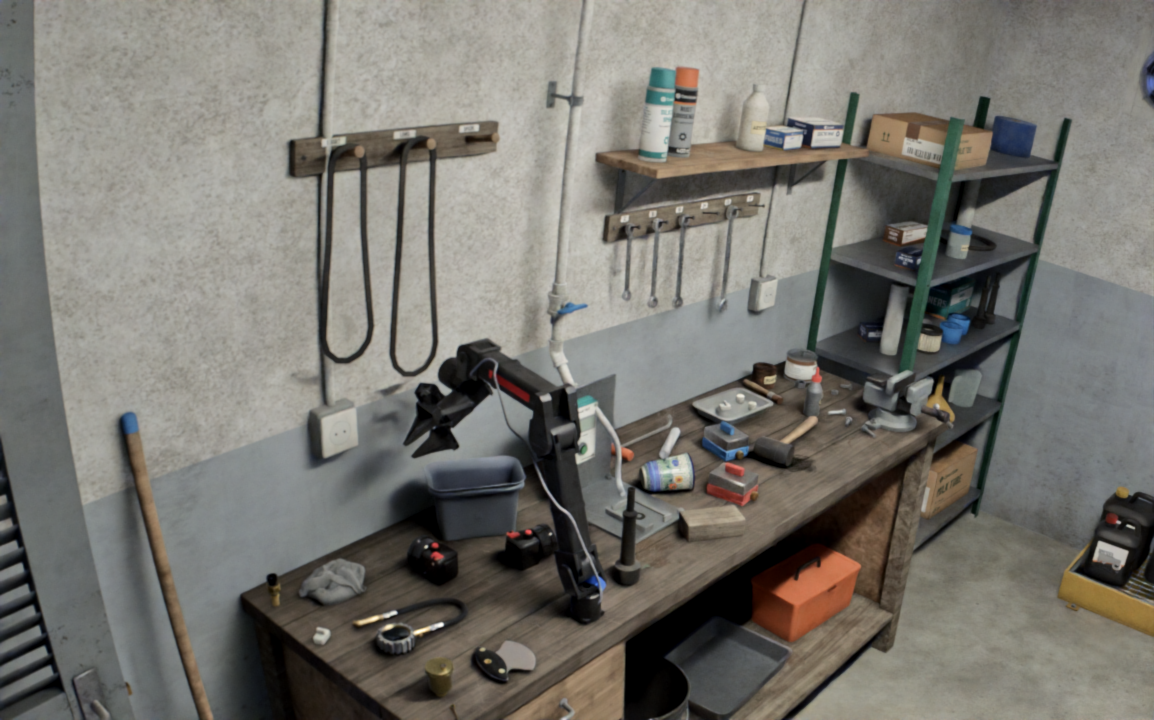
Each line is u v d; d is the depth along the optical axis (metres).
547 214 2.149
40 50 1.013
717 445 2.652
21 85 0.850
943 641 3.732
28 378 0.983
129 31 1.131
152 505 1.405
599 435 2.334
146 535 1.448
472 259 1.990
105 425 1.317
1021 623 3.960
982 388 4.531
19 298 0.940
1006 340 4.413
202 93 1.289
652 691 2.652
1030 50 3.954
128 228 1.252
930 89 3.612
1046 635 3.923
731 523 2.301
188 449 1.488
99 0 1.066
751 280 3.023
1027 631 3.919
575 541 1.849
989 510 4.719
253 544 1.683
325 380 1.723
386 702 1.563
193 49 1.243
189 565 1.552
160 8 1.163
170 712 1.580
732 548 2.279
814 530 3.554
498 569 1.983
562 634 1.858
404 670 1.644
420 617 1.782
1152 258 4.054
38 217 0.932
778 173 2.914
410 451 2.009
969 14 3.654
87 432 1.288
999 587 4.164
